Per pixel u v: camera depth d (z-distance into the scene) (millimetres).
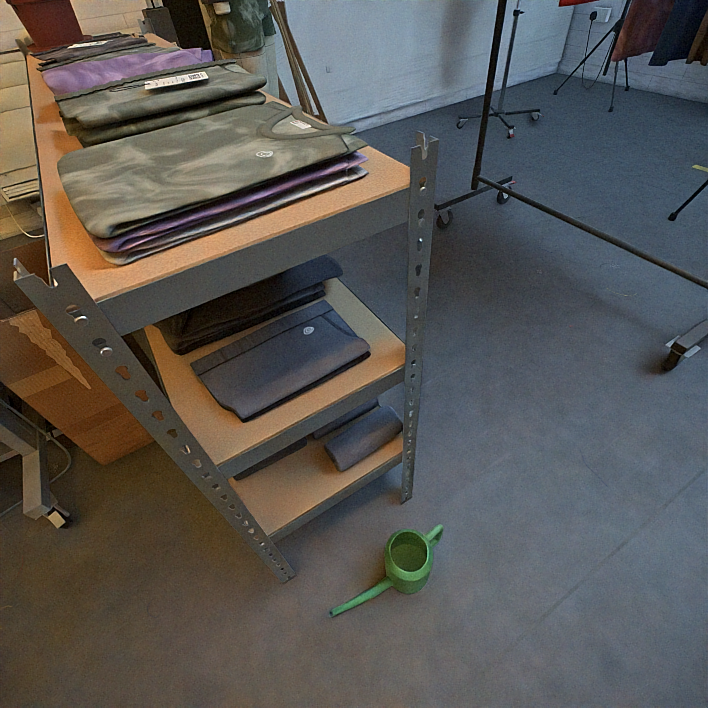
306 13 2427
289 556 1022
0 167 1970
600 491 1076
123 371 1071
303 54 2529
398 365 655
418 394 741
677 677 810
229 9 1358
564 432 1204
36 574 1037
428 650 870
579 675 823
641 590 916
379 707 812
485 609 913
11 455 1280
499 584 945
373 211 425
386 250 1942
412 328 597
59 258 379
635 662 831
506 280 1718
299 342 674
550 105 3175
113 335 352
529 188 2264
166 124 540
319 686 842
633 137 2637
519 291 1662
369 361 666
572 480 1102
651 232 1882
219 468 557
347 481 844
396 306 1654
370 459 875
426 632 892
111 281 346
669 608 889
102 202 364
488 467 1146
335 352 646
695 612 881
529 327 1516
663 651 840
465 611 913
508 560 979
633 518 1023
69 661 904
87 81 669
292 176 412
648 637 857
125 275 351
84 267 365
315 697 830
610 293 1613
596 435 1190
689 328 1453
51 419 1045
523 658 849
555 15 3355
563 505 1058
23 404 1254
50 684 878
